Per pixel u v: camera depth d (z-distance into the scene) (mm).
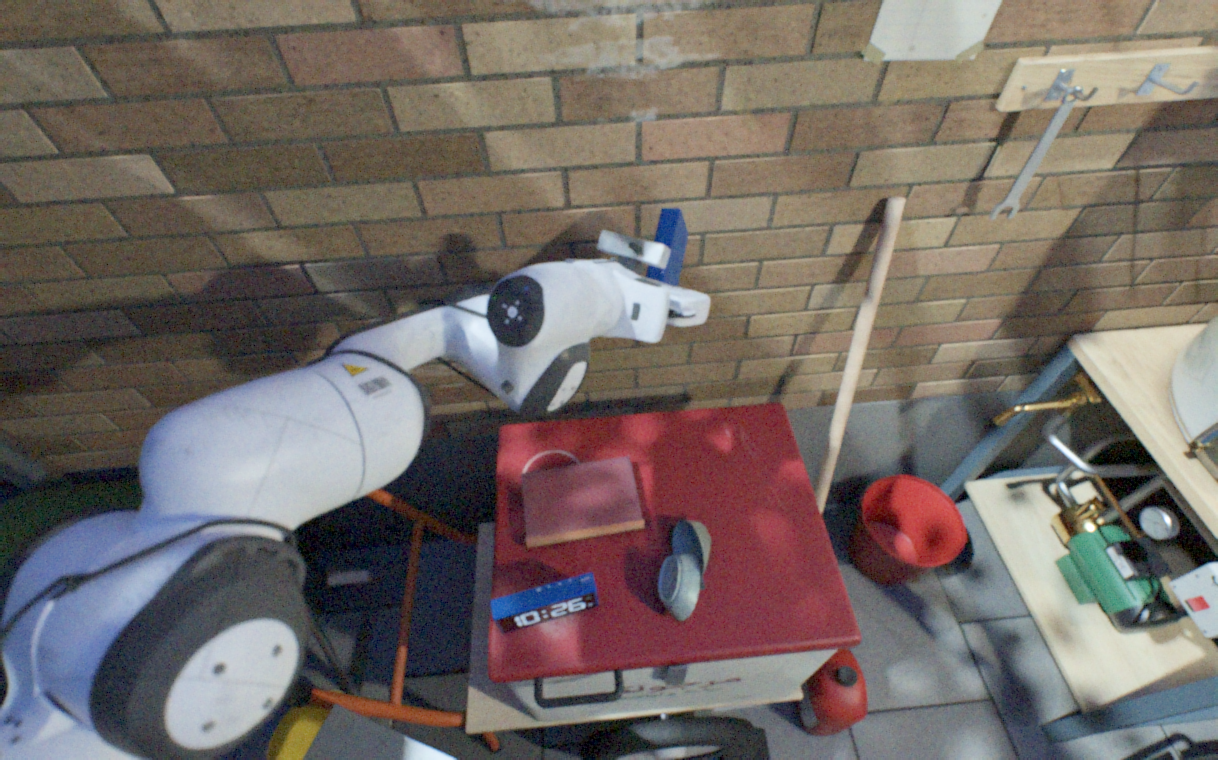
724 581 928
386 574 1787
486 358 631
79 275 958
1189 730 1487
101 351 1095
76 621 312
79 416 1234
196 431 354
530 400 620
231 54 723
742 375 1323
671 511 1006
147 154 814
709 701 1167
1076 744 1472
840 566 1771
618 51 760
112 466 1392
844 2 740
